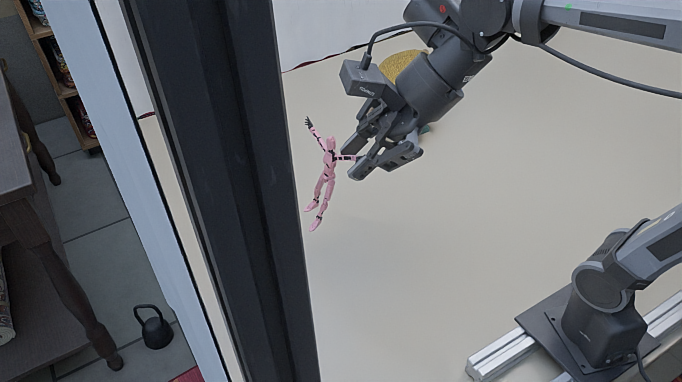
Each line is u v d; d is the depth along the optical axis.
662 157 0.989
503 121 1.093
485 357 0.668
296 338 0.210
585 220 0.877
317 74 1.263
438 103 0.612
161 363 1.673
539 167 0.981
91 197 2.271
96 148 2.484
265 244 0.179
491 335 0.724
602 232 0.856
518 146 1.030
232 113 0.142
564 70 1.234
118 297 1.871
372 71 0.605
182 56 0.119
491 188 0.943
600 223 0.871
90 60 0.158
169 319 1.794
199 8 0.121
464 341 0.719
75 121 2.548
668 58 1.256
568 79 1.204
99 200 2.255
